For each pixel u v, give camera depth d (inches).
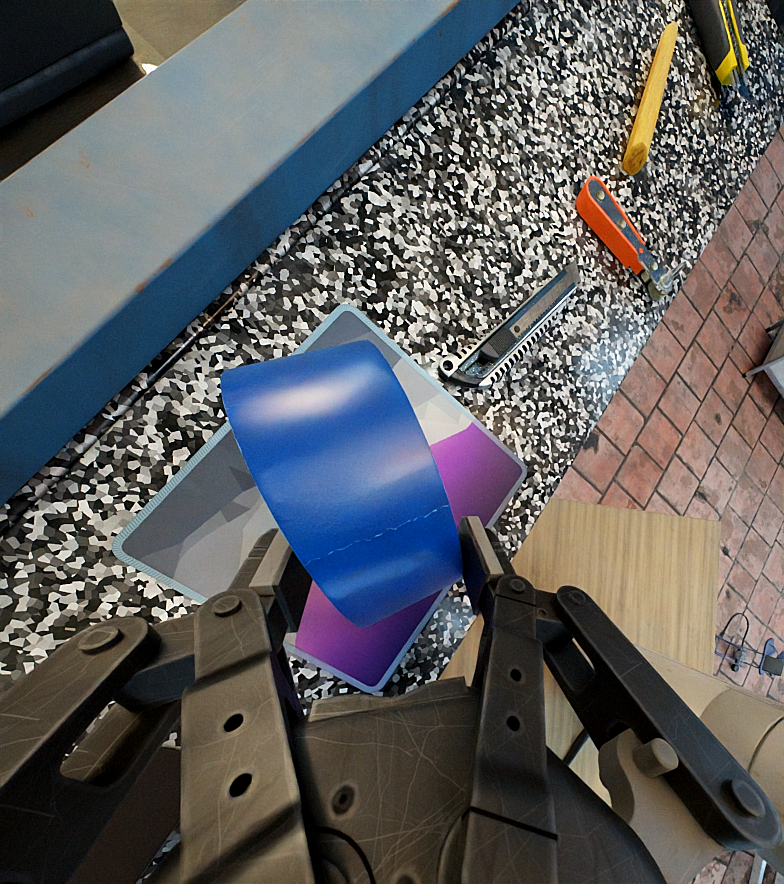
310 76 5.98
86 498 5.80
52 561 5.65
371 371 3.23
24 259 4.71
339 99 6.16
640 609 13.91
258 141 5.70
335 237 7.19
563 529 12.53
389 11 6.46
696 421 63.90
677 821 1.98
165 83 5.25
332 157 6.69
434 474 3.28
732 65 10.75
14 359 4.68
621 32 9.96
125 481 5.98
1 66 9.59
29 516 5.55
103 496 5.88
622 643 2.82
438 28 6.97
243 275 6.60
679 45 10.81
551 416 9.17
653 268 9.75
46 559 5.63
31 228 4.73
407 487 3.19
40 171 4.76
